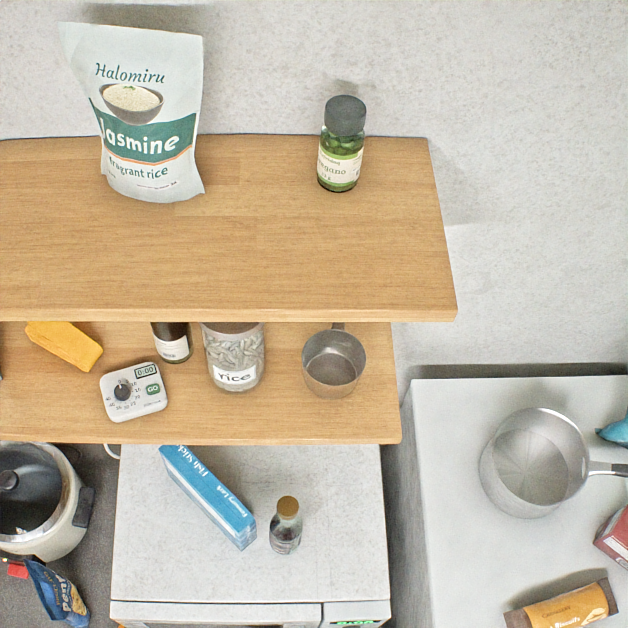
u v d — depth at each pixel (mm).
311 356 975
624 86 711
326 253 682
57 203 699
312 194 722
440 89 721
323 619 1053
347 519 1131
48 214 691
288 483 1159
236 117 748
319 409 943
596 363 1287
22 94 697
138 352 972
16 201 698
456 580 1008
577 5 622
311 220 703
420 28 652
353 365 980
